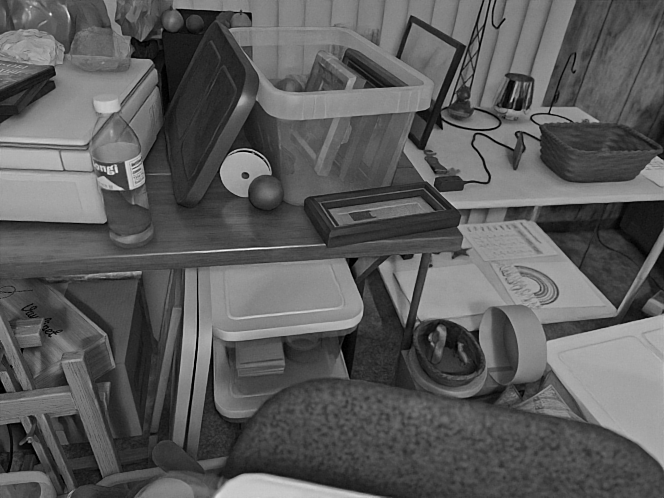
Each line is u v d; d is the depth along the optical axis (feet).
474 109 5.029
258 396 3.670
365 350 5.177
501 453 1.349
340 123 2.934
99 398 2.798
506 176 3.857
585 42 5.658
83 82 2.831
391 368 5.007
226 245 2.479
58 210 2.436
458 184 3.574
